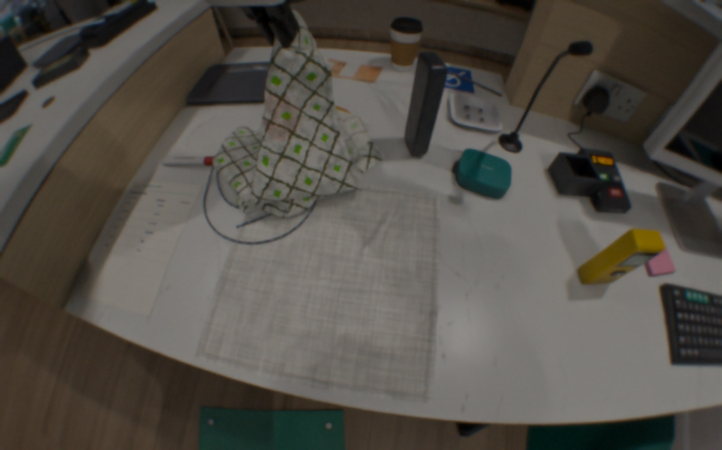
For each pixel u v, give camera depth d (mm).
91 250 372
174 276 356
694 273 355
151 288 346
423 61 333
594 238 390
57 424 775
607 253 304
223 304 339
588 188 406
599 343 311
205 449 809
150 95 443
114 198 412
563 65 439
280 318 333
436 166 451
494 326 329
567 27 378
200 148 472
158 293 343
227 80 575
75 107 306
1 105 340
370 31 2066
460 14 1772
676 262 367
